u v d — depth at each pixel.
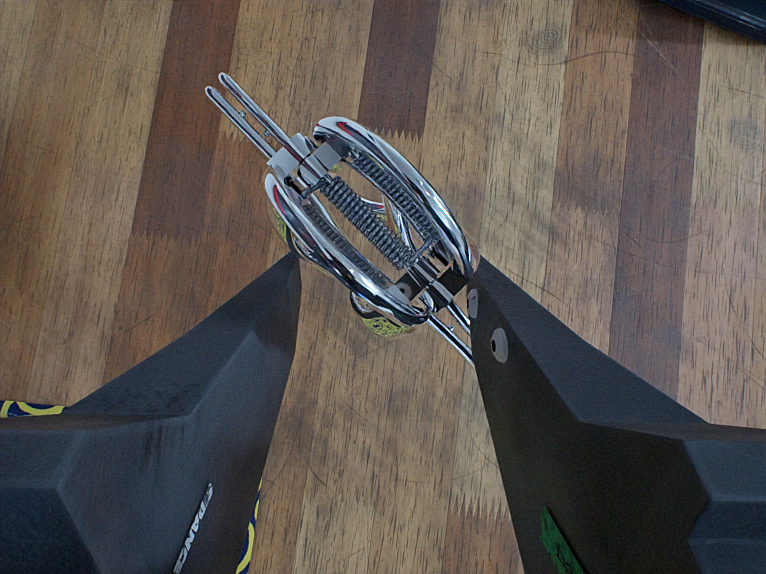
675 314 0.352
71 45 0.369
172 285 0.352
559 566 0.082
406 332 0.094
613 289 0.354
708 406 0.346
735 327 0.352
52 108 0.364
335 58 0.370
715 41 0.373
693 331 0.351
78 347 0.347
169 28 0.371
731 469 0.050
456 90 0.368
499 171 0.362
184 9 0.372
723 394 0.347
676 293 0.354
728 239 0.358
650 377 0.348
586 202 0.360
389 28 0.372
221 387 0.084
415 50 0.371
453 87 0.368
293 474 0.339
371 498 0.338
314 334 0.349
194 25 0.371
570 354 0.088
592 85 0.369
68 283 0.351
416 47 0.371
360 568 0.333
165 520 0.071
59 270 0.352
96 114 0.364
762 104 0.369
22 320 0.348
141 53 0.369
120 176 0.359
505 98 0.368
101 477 0.056
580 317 0.352
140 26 0.371
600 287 0.354
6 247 0.353
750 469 0.050
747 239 0.358
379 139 0.079
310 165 0.088
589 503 0.072
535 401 0.087
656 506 0.057
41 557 0.055
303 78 0.368
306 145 0.089
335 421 0.343
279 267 0.116
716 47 0.373
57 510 0.050
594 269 0.355
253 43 0.370
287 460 0.340
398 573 0.333
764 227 0.359
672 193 0.361
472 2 0.375
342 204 0.089
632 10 0.375
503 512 0.338
